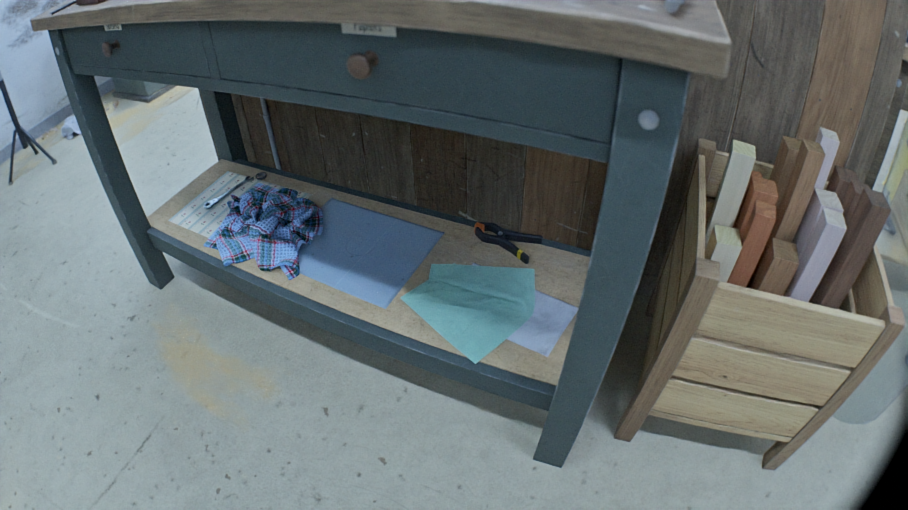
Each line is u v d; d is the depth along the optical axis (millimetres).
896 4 506
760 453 759
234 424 987
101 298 1321
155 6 620
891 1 511
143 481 844
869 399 745
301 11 510
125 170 1160
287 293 1051
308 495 846
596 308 583
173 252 1232
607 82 439
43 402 987
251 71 660
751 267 699
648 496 759
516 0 407
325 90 615
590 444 887
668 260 1001
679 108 403
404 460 908
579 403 705
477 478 860
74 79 958
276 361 1135
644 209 478
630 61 405
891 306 458
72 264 1455
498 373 849
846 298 652
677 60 354
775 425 657
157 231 1257
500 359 873
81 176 1949
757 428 683
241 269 1120
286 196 1284
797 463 702
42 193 1865
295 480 875
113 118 2438
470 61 499
